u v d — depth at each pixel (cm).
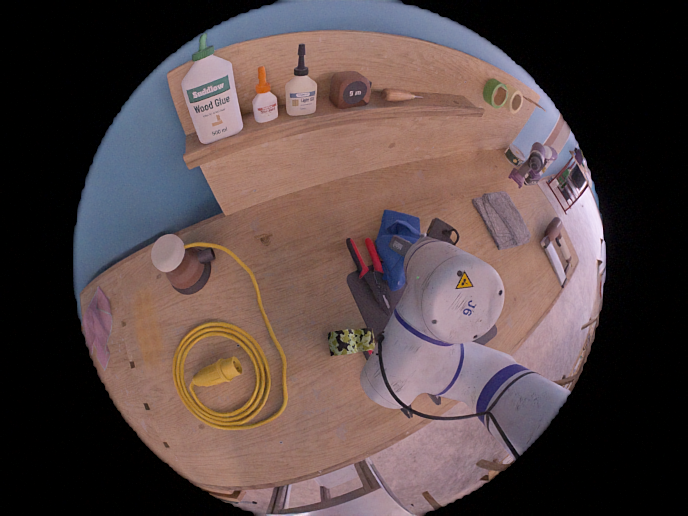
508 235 65.5
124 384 37.2
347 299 54.4
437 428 114.3
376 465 103.0
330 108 38.4
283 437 40.6
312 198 64.5
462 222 67.2
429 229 42.4
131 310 46.1
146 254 52.7
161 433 34.5
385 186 69.0
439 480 96.5
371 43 30.8
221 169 45.4
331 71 35.0
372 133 55.6
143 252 52.8
